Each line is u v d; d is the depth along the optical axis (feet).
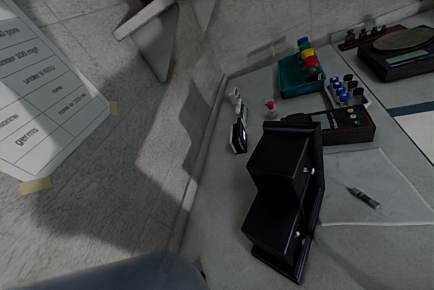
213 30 3.243
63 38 1.044
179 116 2.027
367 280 0.971
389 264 0.975
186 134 2.101
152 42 1.513
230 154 2.184
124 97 1.373
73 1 1.132
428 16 2.306
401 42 1.897
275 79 2.973
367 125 1.419
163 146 1.695
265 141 1.147
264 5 2.805
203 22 2.969
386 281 0.939
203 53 2.992
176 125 1.945
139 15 1.207
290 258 1.046
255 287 1.170
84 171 1.032
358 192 1.247
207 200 1.851
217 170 2.093
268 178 1.017
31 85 0.872
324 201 1.338
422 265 0.922
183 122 2.083
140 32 1.473
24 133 0.821
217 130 2.691
